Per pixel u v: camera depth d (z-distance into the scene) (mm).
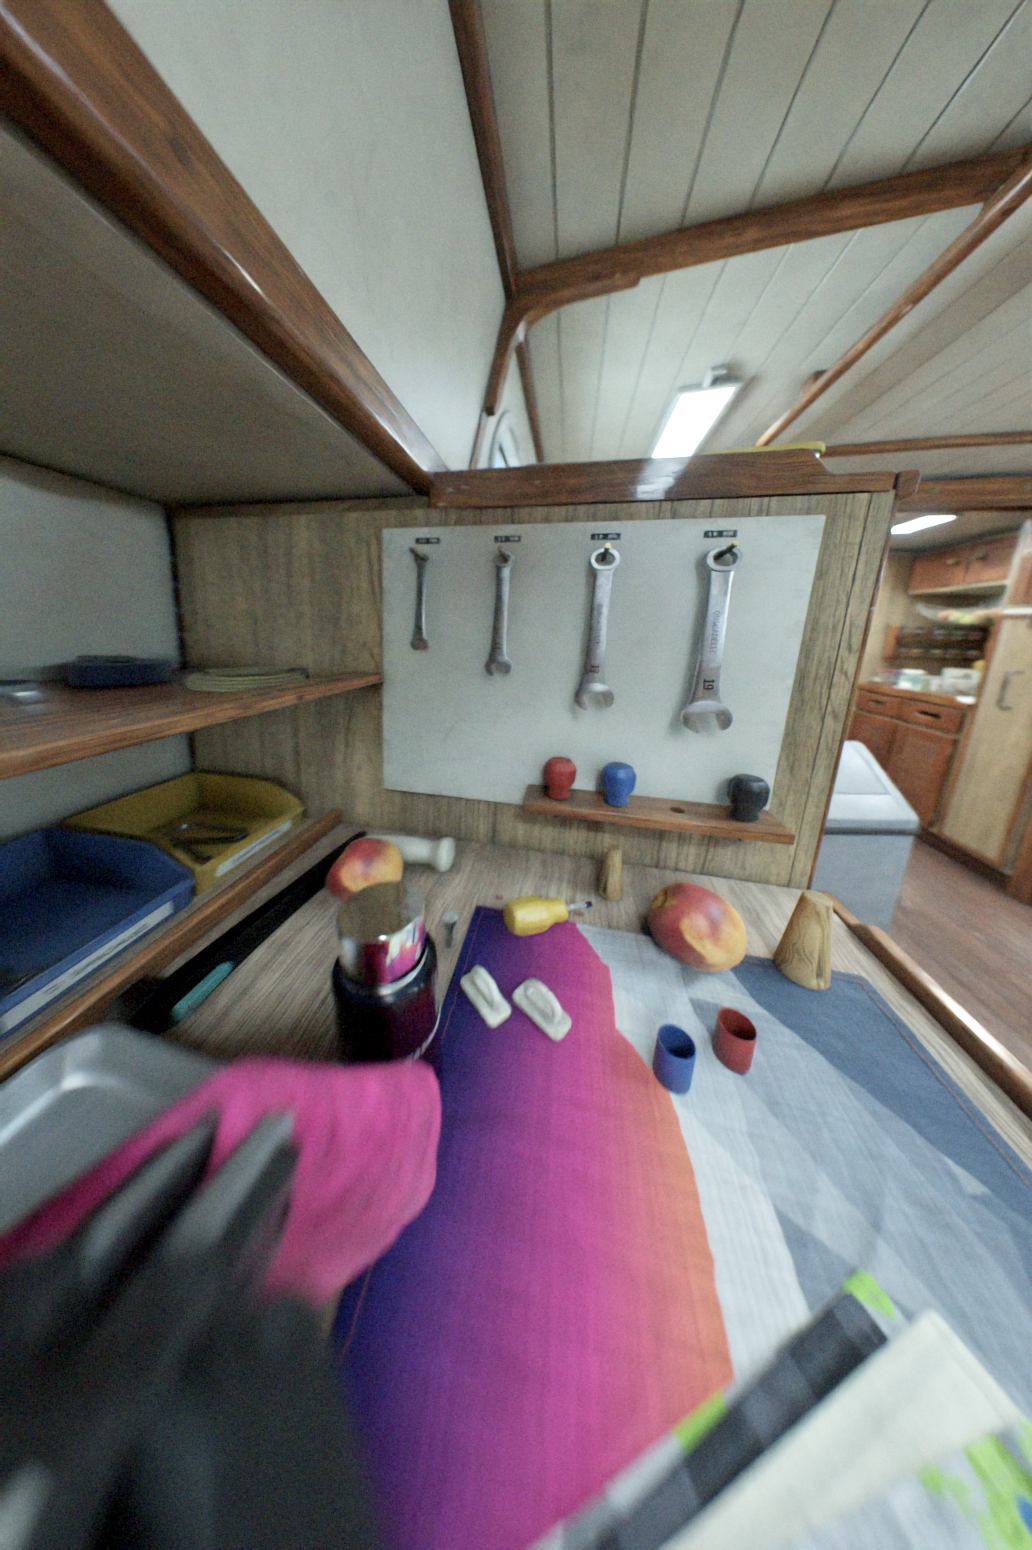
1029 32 316
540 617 406
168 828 481
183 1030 246
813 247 491
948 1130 204
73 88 113
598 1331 143
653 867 435
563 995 275
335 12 202
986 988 1014
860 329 628
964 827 1551
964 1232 169
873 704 2070
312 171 215
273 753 522
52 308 187
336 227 239
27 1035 221
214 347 209
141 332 201
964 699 1696
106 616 437
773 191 426
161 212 143
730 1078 226
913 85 346
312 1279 117
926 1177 186
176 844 442
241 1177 76
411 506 425
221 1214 70
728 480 358
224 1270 63
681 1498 115
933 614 1982
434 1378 133
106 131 122
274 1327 51
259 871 375
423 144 289
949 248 464
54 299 182
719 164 399
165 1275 57
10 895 355
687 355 678
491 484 403
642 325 605
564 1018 254
